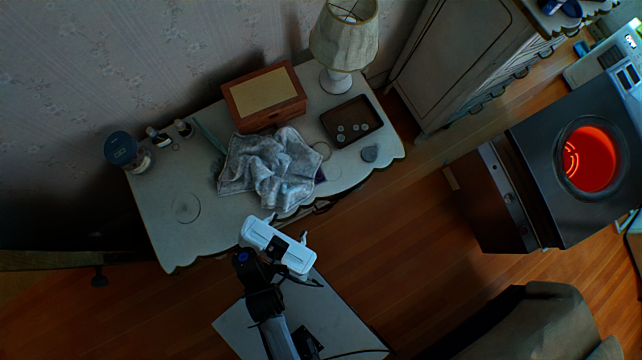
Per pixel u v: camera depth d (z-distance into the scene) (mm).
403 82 1599
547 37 707
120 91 754
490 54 964
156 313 1605
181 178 954
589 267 1739
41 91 573
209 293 1640
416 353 1623
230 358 1584
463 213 1750
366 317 1651
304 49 1080
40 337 1526
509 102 1907
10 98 521
